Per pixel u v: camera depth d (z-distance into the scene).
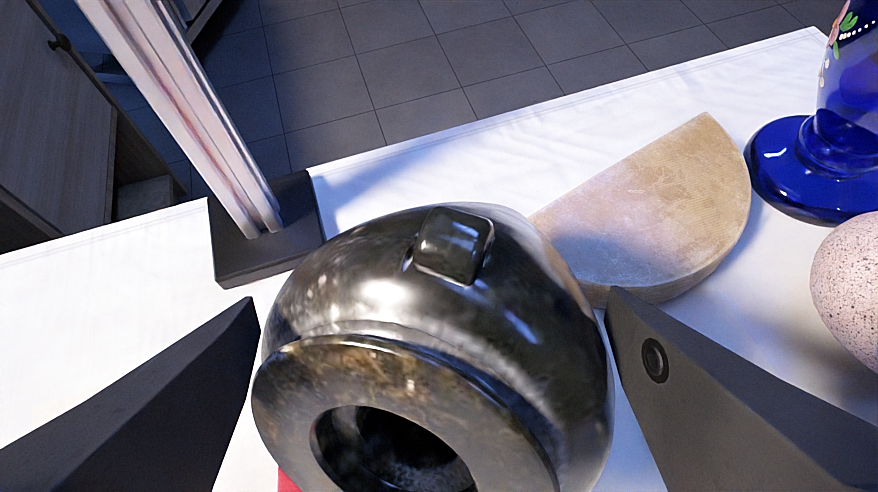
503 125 0.311
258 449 0.218
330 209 0.285
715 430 0.075
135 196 1.330
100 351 0.247
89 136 1.003
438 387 0.086
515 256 0.099
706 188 0.241
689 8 1.760
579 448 0.096
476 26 1.782
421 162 0.300
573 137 0.303
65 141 0.914
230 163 0.217
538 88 1.593
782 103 0.307
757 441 0.067
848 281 0.199
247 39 1.825
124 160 1.286
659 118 0.306
